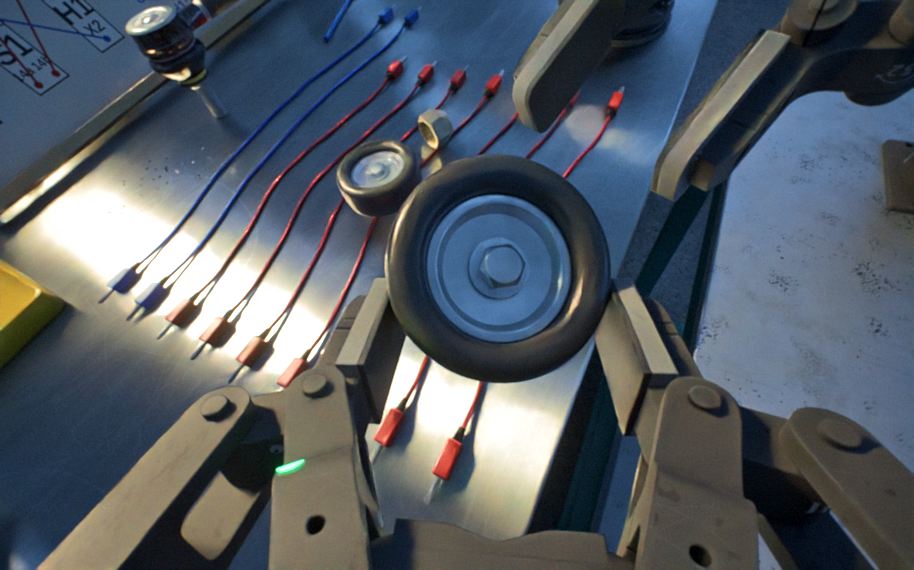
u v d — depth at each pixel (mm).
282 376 240
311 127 384
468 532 56
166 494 62
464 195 97
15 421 264
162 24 330
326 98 406
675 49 358
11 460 249
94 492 230
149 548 58
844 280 279
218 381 255
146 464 67
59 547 56
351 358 86
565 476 941
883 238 290
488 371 92
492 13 442
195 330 279
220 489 82
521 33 411
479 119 350
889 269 278
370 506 67
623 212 274
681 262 1182
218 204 346
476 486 201
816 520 68
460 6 461
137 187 378
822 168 330
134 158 404
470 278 101
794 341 263
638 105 327
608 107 321
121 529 58
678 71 341
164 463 67
